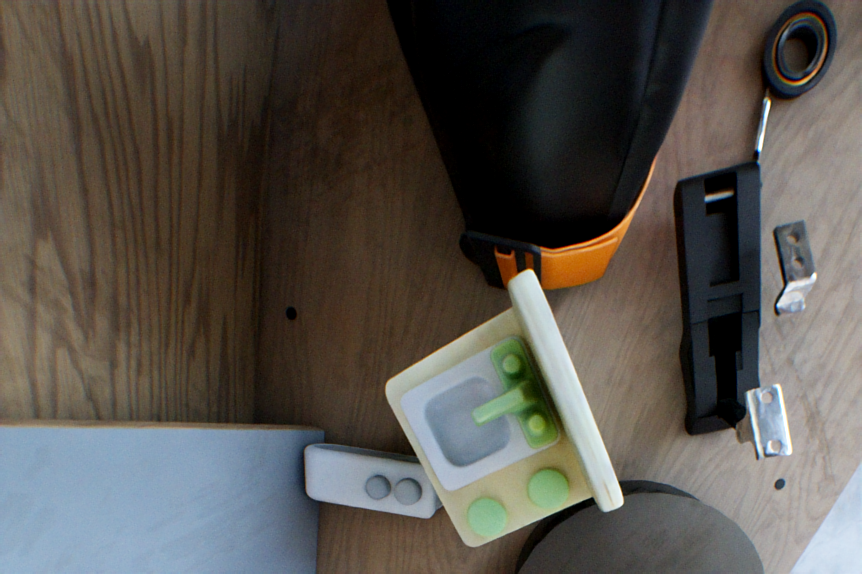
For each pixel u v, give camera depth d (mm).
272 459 213
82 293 128
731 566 218
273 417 244
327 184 188
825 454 233
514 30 74
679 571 220
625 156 110
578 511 217
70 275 122
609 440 239
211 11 132
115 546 152
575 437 119
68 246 119
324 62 165
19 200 103
